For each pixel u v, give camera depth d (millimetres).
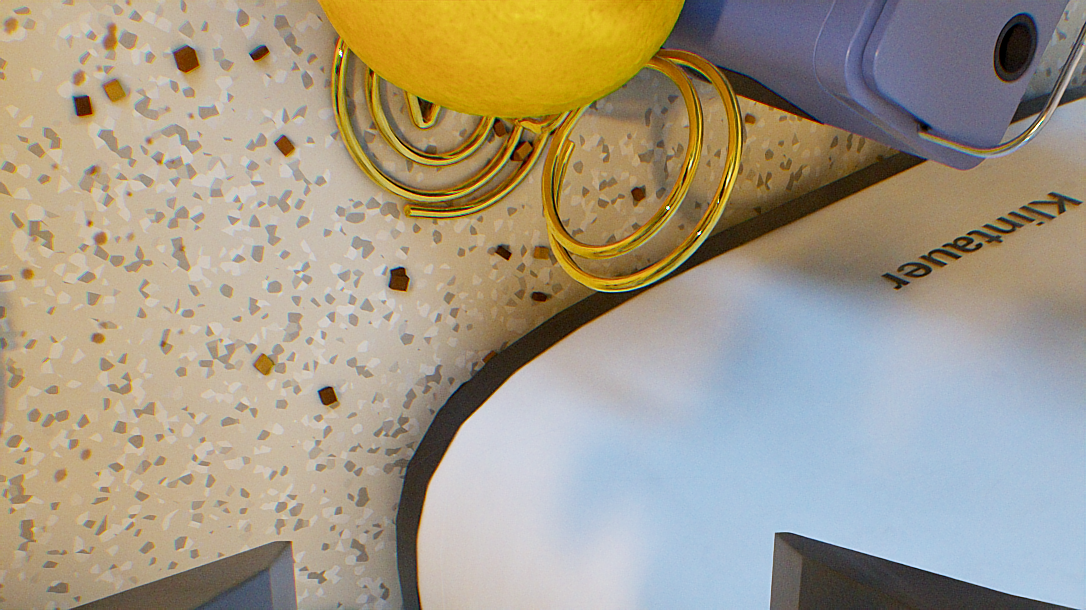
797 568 157
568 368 358
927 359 342
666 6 282
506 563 340
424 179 347
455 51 270
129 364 321
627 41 277
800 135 411
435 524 357
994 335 348
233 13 307
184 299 323
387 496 373
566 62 273
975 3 304
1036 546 293
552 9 265
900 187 408
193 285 323
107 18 292
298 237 333
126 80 299
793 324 358
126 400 323
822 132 416
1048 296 359
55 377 312
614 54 278
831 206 403
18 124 290
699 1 319
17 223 296
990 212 394
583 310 374
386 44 278
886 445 320
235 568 147
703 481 322
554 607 330
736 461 324
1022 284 365
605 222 383
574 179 372
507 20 265
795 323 359
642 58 286
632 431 338
